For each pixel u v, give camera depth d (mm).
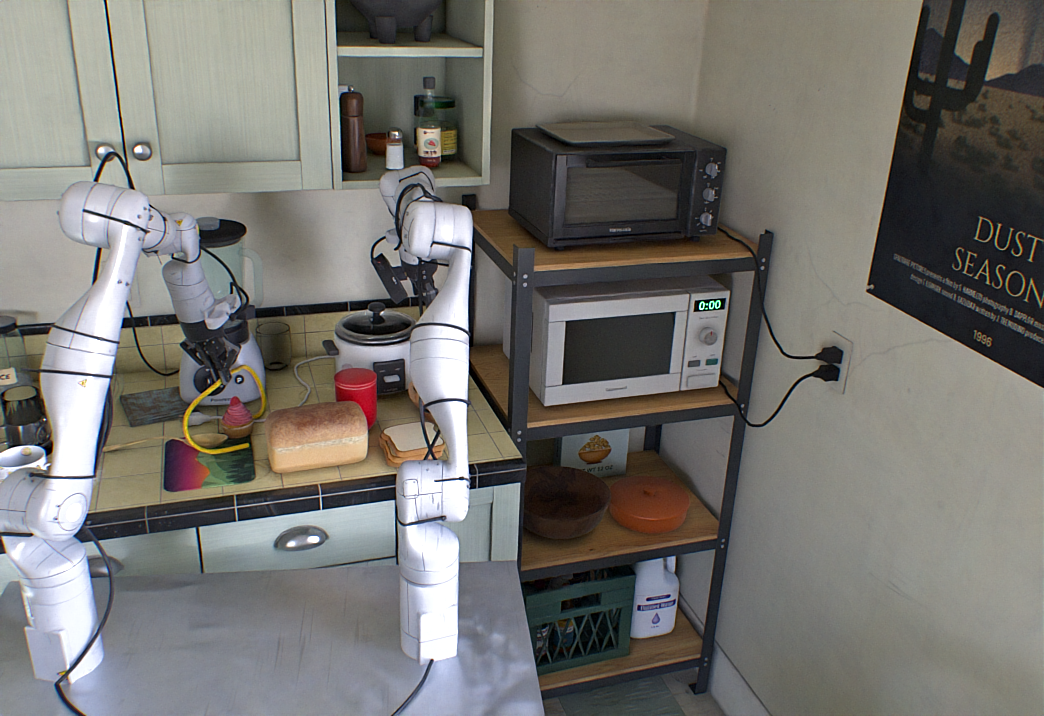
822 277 1972
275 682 1442
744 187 2228
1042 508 1486
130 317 2079
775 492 2222
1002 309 1522
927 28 1622
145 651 1492
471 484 1871
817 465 2052
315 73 1775
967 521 1643
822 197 1948
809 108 1962
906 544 1800
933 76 1617
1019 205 1469
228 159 1794
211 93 1739
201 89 1731
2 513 1318
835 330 1946
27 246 2050
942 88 1600
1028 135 1441
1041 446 1477
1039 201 1433
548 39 2232
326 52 1783
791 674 2229
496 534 1980
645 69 2337
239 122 1774
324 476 1819
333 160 1849
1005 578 1572
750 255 2090
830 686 2082
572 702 2549
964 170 1570
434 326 1448
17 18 1598
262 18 1717
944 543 1702
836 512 2002
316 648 1514
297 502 1764
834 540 2017
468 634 1559
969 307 1590
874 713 1941
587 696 2572
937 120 1618
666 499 2417
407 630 1487
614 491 2454
